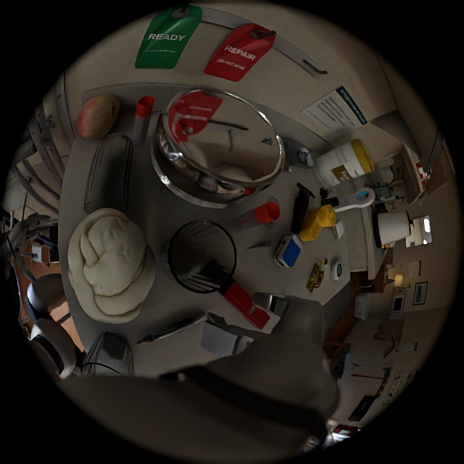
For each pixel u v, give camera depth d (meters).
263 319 0.270
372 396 0.413
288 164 0.397
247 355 0.050
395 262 1.849
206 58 0.149
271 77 0.205
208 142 0.174
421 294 1.156
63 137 0.163
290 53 0.129
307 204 0.378
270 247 0.319
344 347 1.370
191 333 0.220
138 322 0.184
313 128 0.382
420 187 0.278
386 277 1.793
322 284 0.397
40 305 0.131
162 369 0.180
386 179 0.837
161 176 0.202
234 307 0.254
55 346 0.099
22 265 0.092
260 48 0.114
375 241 0.556
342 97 0.223
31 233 0.147
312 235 0.344
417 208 1.345
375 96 0.168
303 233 0.359
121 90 0.147
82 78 0.067
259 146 0.214
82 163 0.164
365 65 0.088
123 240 0.132
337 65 0.129
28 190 0.120
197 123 0.171
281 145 0.236
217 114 0.188
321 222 0.358
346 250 0.508
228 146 0.187
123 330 0.169
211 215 0.269
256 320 0.263
